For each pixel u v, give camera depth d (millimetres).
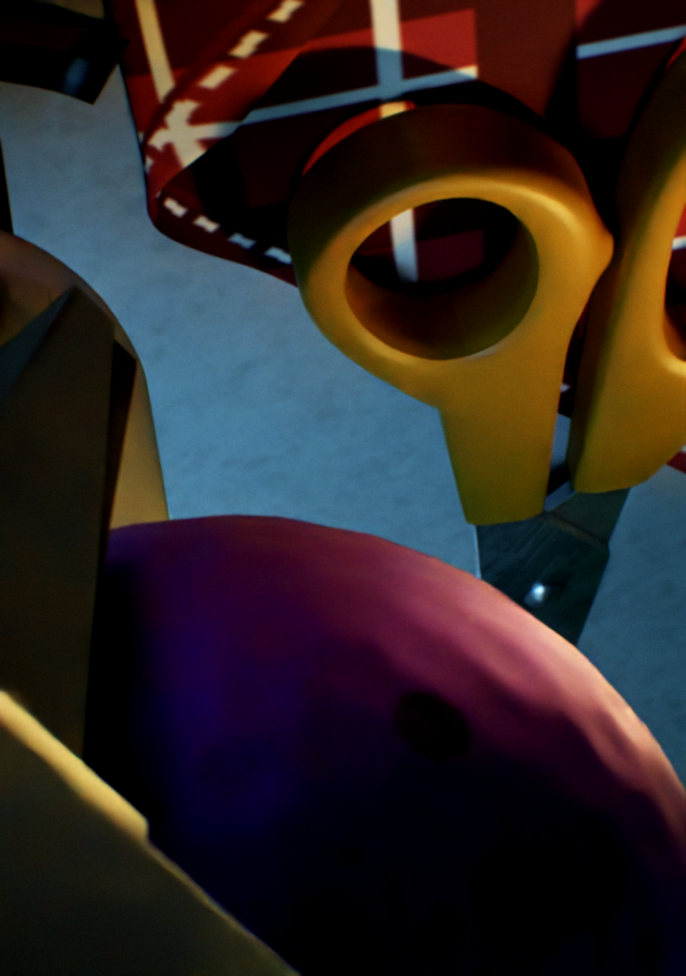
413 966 101
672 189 340
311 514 409
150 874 57
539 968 103
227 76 329
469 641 111
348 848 102
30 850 54
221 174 344
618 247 355
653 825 111
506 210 359
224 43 325
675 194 341
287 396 385
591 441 387
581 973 105
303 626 108
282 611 109
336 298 345
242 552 113
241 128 338
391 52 332
